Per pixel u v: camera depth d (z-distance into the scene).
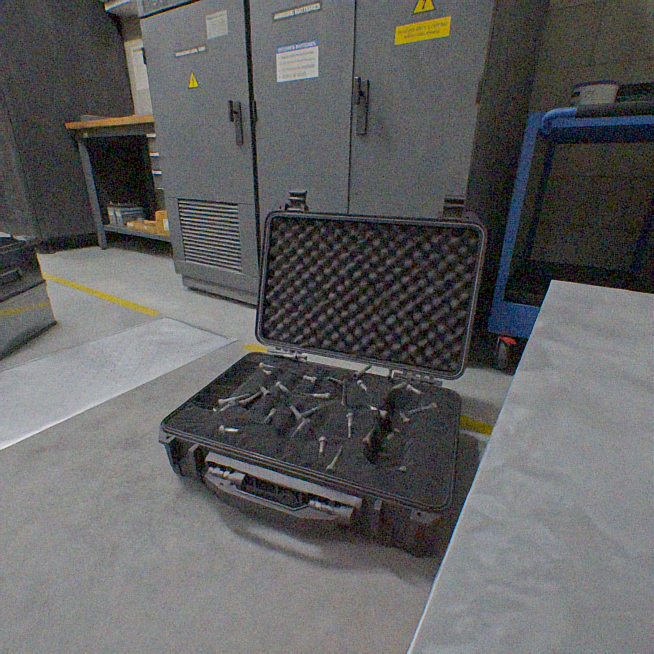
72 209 2.777
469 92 0.970
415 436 0.738
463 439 0.908
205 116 1.494
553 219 1.664
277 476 0.653
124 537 0.651
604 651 0.051
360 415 0.793
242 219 1.555
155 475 0.784
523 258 1.633
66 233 2.779
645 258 1.531
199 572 0.597
